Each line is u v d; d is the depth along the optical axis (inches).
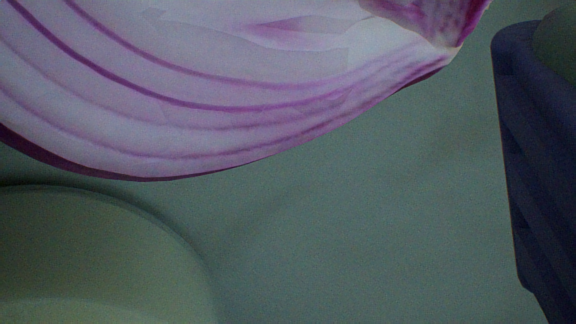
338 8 6.76
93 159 6.14
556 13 2.97
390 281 10.08
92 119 6.18
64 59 6.15
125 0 6.27
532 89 2.82
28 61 6.08
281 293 9.92
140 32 6.28
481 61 9.22
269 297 9.92
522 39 2.99
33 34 6.10
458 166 9.65
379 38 6.87
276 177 9.37
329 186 9.50
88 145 6.15
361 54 6.80
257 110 6.55
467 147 9.57
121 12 6.25
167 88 6.32
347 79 6.77
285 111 6.62
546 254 2.85
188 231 9.46
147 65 6.29
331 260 9.86
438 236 9.95
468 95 9.34
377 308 10.19
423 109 9.33
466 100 9.36
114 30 6.21
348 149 9.37
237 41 6.52
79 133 6.14
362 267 9.95
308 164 9.37
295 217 9.58
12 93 6.03
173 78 6.35
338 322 10.19
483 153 9.63
